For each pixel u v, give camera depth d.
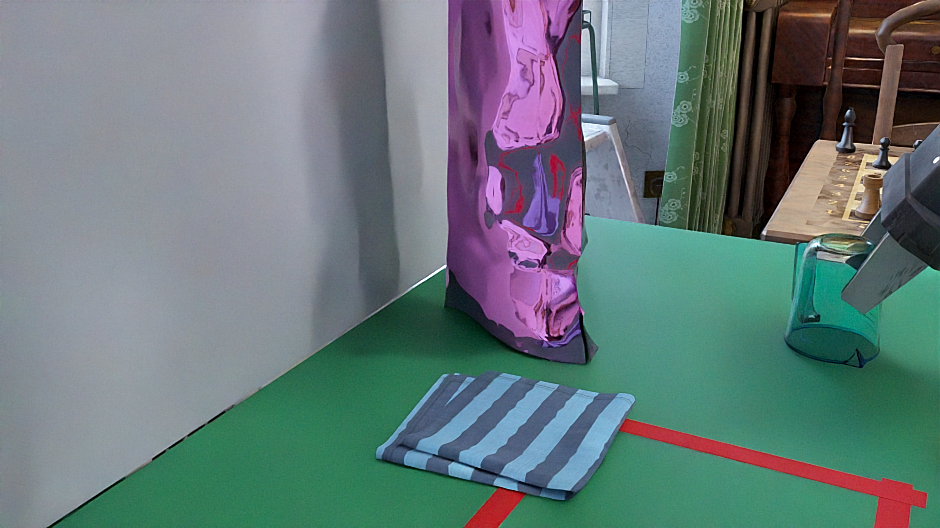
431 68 0.758
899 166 0.636
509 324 0.661
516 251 0.636
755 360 0.655
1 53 0.413
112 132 0.476
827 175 1.493
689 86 2.350
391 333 0.700
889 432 0.563
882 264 0.608
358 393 0.612
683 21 2.300
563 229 0.625
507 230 0.634
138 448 0.528
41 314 0.454
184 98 0.517
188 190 0.531
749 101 2.976
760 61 2.860
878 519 0.481
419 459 0.527
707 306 0.746
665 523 0.479
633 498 0.500
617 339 0.688
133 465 0.526
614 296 0.766
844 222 1.263
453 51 0.629
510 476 0.511
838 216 1.288
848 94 3.047
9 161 0.425
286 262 0.624
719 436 0.559
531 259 0.637
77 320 0.475
